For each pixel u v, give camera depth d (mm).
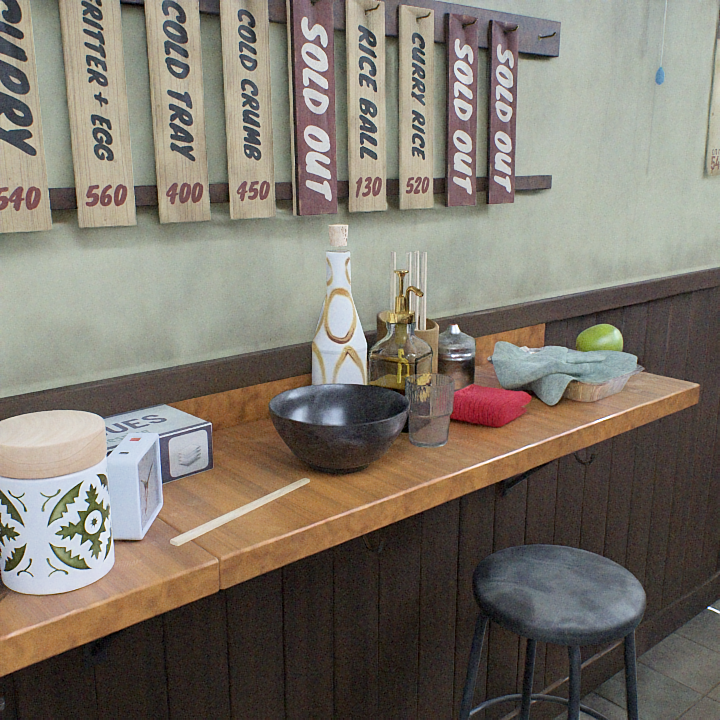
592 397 1280
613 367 1289
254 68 1073
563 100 1552
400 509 949
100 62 940
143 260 1050
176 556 794
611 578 1394
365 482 973
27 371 978
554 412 1237
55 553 716
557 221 1610
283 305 1209
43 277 970
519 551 1489
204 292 1117
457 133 1340
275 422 985
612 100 1656
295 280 1215
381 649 1499
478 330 1484
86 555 733
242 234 1140
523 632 1294
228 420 1162
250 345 1183
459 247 1437
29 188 910
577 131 1599
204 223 1098
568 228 1638
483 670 1729
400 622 1520
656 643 2233
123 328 1049
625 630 1290
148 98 1014
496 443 1105
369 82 1202
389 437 973
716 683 2077
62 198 950
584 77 1582
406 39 1236
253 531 847
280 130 1149
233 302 1151
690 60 1821
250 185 1097
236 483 970
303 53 1109
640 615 1318
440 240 1403
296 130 1123
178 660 1202
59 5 905
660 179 1831
